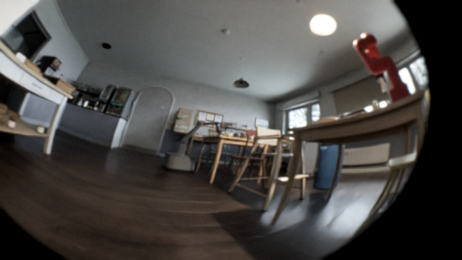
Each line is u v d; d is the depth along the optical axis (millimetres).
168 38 2490
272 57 2468
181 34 2334
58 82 893
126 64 3755
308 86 3124
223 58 2878
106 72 3751
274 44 2101
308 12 1177
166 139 3490
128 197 669
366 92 1455
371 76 1310
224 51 2638
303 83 3060
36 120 1651
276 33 1832
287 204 685
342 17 909
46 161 644
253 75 3301
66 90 1045
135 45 2813
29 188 213
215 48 2597
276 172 812
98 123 2697
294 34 1713
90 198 473
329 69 2188
